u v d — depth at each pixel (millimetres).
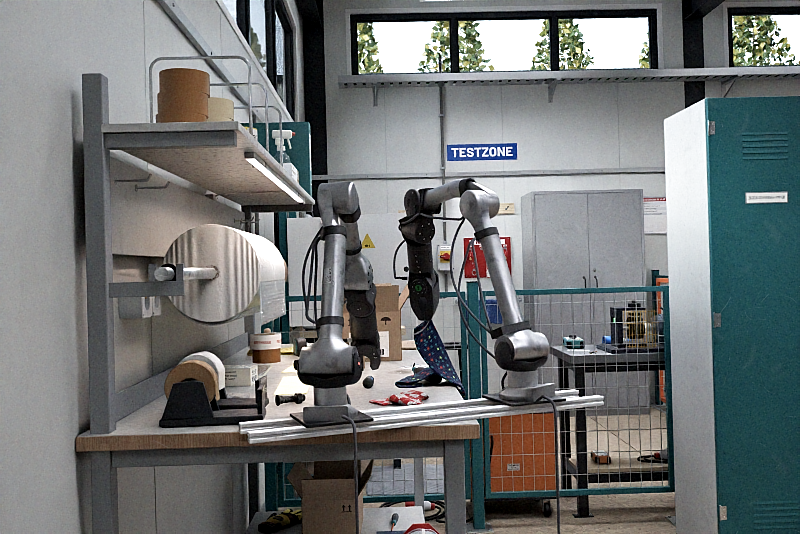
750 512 2956
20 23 1315
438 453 1534
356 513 1396
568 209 6050
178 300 1935
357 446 1530
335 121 6459
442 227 6474
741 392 2960
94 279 1514
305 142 3166
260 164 1911
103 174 1518
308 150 3166
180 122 1522
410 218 1927
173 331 2224
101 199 1516
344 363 1461
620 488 3530
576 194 6052
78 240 1542
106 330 1514
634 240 6061
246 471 3325
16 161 1287
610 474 3647
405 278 2030
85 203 1516
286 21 5577
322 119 6452
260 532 2967
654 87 6531
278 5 5204
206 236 1938
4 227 1240
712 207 2964
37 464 1335
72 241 1512
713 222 2963
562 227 6047
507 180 6492
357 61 6504
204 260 1938
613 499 3900
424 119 6478
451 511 1528
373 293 1787
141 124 1520
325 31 6464
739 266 2964
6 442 1228
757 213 2968
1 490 1208
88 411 1571
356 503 1396
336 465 3127
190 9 2533
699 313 3087
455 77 6207
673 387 3385
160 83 1676
